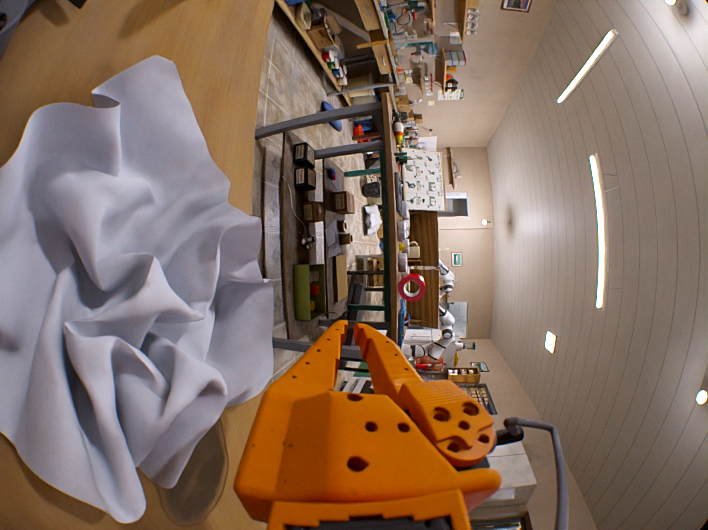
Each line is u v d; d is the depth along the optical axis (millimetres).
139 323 67
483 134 4516
